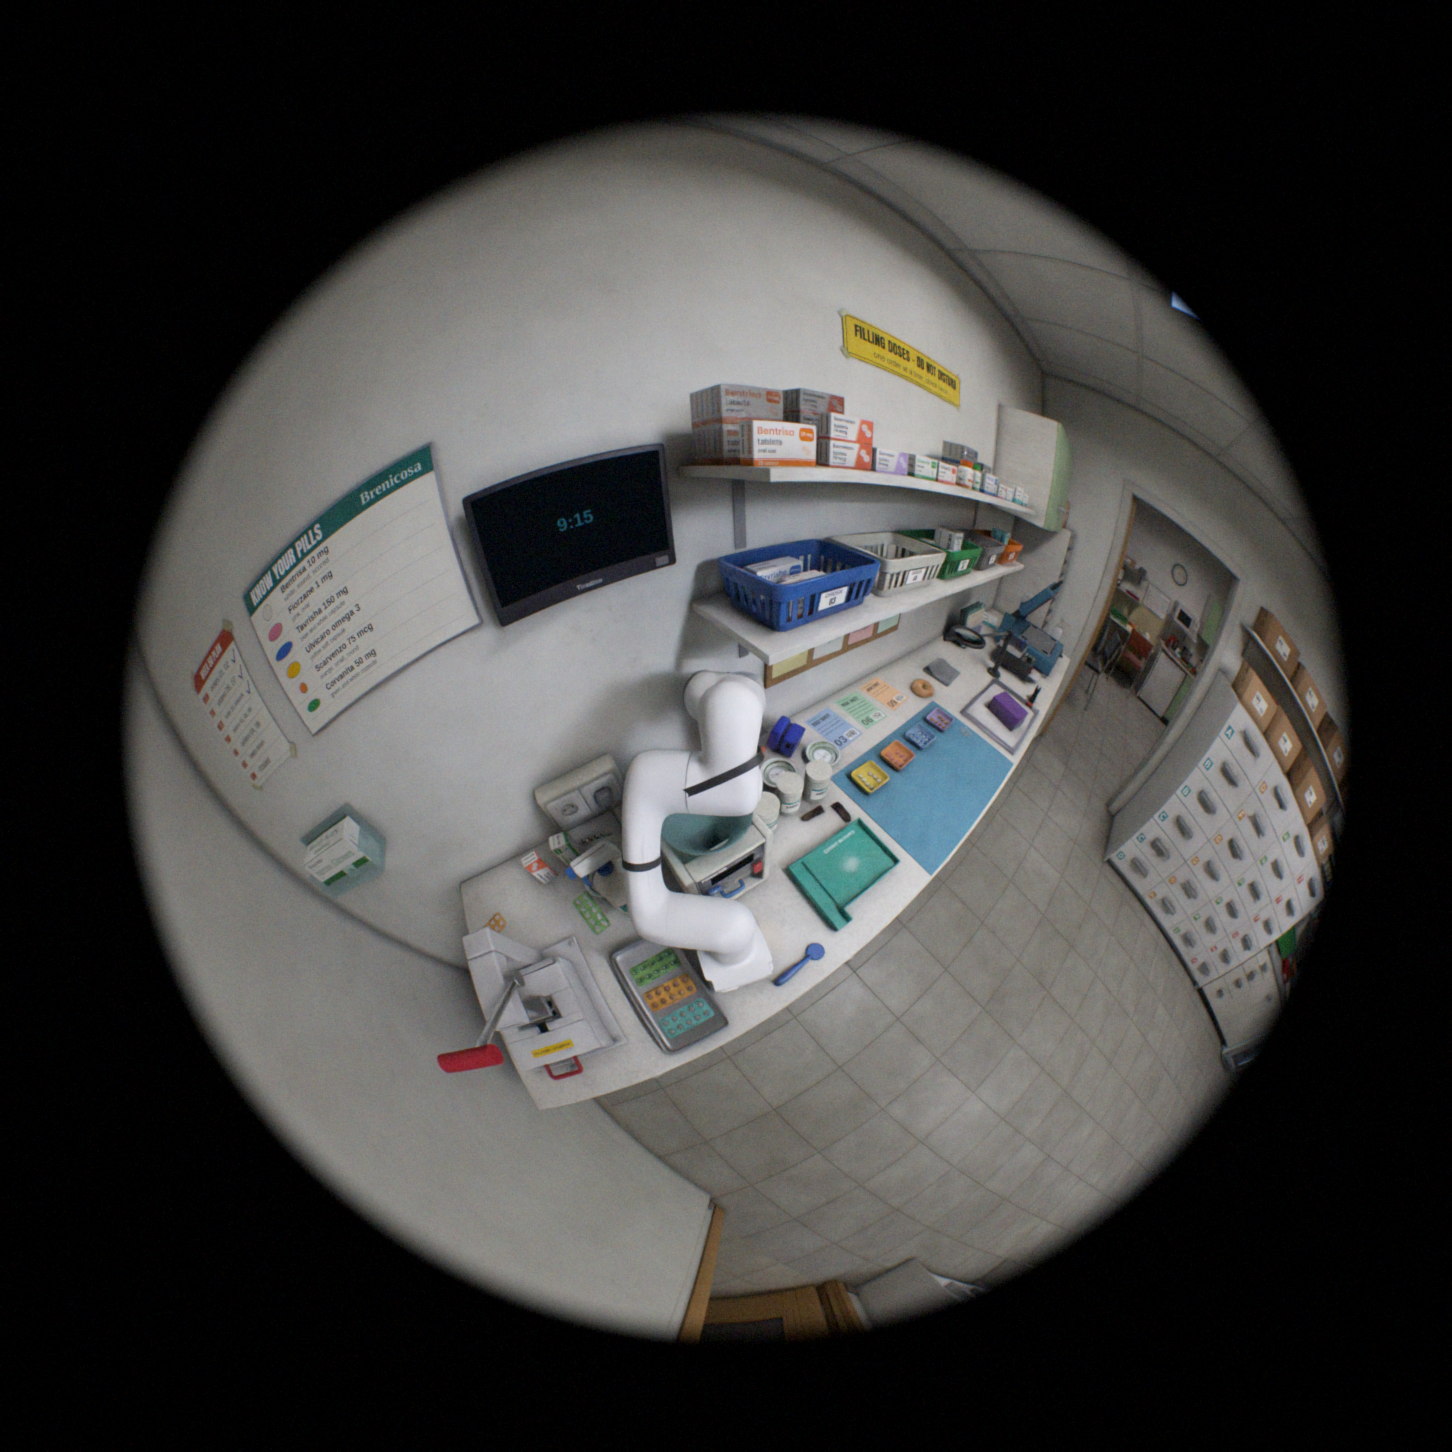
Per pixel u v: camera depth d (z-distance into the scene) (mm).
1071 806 1636
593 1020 452
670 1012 511
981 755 920
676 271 177
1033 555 1308
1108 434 532
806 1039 1026
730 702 390
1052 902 1230
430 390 156
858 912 648
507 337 165
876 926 620
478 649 455
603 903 678
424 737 458
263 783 180
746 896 693
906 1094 739
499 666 496
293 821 261
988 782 848
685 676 755
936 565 672
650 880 420
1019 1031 787
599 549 448
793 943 613
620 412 353
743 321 300
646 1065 425
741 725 390
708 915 410
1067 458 684
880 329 368
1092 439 664
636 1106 779
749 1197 403
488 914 625
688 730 860
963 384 564
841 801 852
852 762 936
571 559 432
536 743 626
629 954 596
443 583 354
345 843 338
